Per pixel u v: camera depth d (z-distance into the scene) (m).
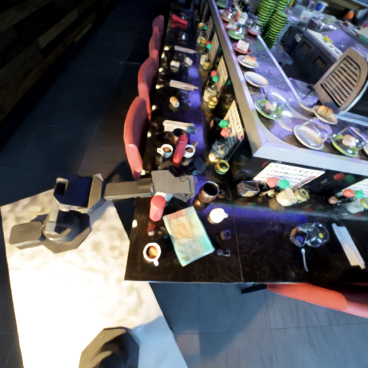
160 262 0.664
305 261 0.787
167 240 0.713
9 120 1.598
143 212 0.755
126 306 0.624
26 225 0.647
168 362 0.565
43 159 1.560
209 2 1.968
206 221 0.793
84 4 2.631
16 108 1.650
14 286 0.585
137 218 0.736
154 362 0.559
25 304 0.567
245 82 0.904
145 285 0.672
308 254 0.809
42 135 1.693
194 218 0.775
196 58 1.687
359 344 1.278
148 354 0.566
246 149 0.805
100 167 1.639
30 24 1.665
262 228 0.833
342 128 0.879
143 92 1.136
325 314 1.348
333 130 0.836
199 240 0.728
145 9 4.345
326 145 0.756
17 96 1.640
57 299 0.592
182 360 0.575
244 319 1.224
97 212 0.783
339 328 1.313
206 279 0.665
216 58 1.478
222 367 1.058
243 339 1.159
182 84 1.360
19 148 1.566
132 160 0.899
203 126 1.145
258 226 0.835
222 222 0.807
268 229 0.837
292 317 1.291
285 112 0.824
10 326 0.958
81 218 0.746
